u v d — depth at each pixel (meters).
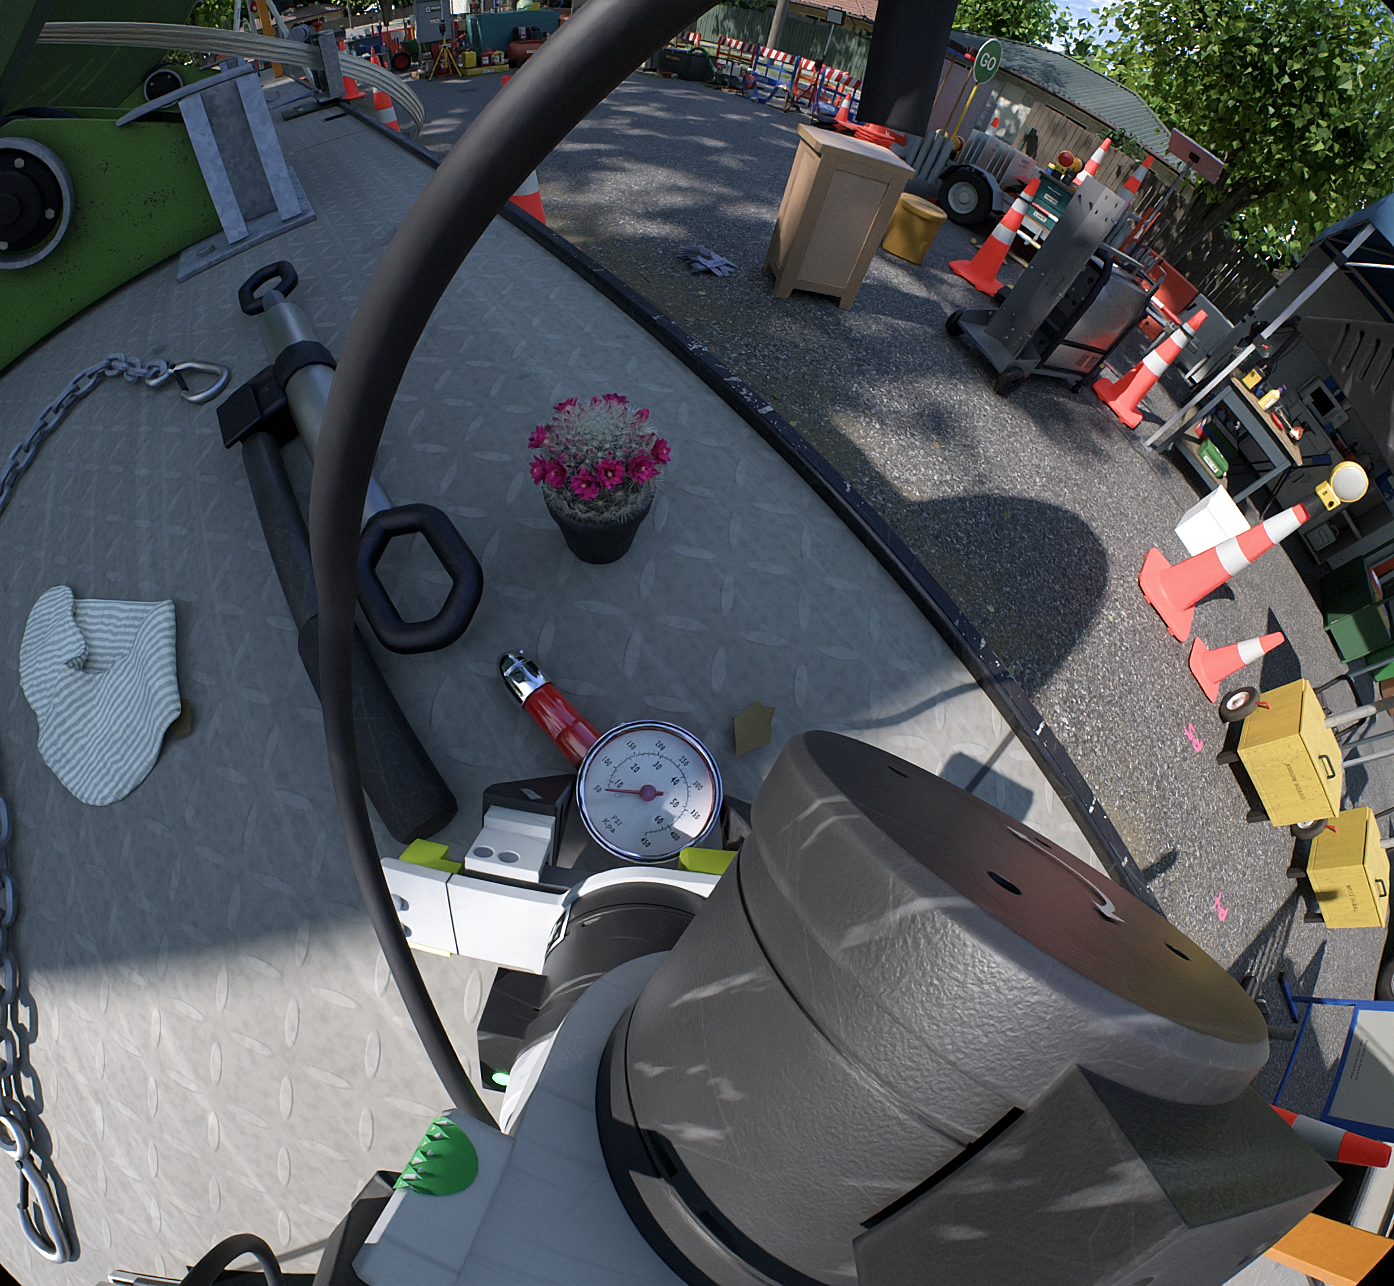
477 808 0.212
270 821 0.188
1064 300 1.803
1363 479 0.792
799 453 0.312
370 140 0.562
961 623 0.279
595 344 0.346
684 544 0.284
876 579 0.296
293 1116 0.129
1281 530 1.155
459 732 0.224
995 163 2.915
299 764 0.202
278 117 0.708
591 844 0.214
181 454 0.256
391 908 0.080
